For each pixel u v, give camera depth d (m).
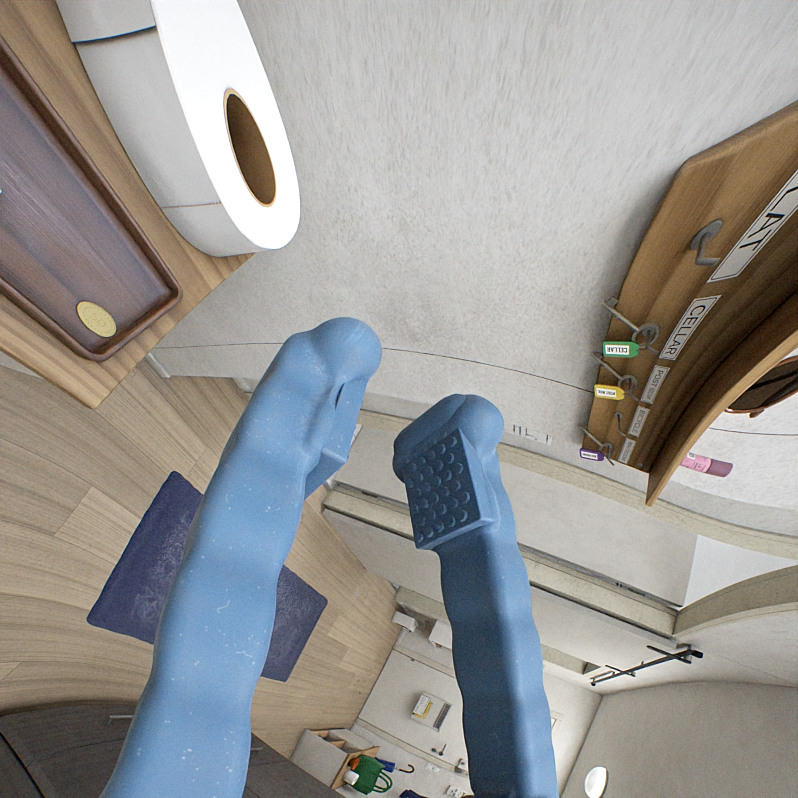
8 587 0.837
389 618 3.867
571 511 1.721
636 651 1.680
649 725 2.107
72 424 0.834
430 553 1.917
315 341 0.073
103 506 0.984
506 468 1.889
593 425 0.469
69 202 0.255
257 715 2.218
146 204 0.288
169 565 1.317
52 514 0.859
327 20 0.273
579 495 1.733
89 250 0.264
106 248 0.270
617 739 2.527
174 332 0.755
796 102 0.224
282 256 0.446
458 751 3.655
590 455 0.501
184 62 0.233
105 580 1.060
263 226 0.289
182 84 0.232
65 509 0.882
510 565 0.097
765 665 1.246
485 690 0.093
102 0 0.239
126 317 0.290
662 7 0.221
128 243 0.279
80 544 0.948
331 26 0.273
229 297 0.571
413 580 2.555
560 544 1.689
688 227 0.249
